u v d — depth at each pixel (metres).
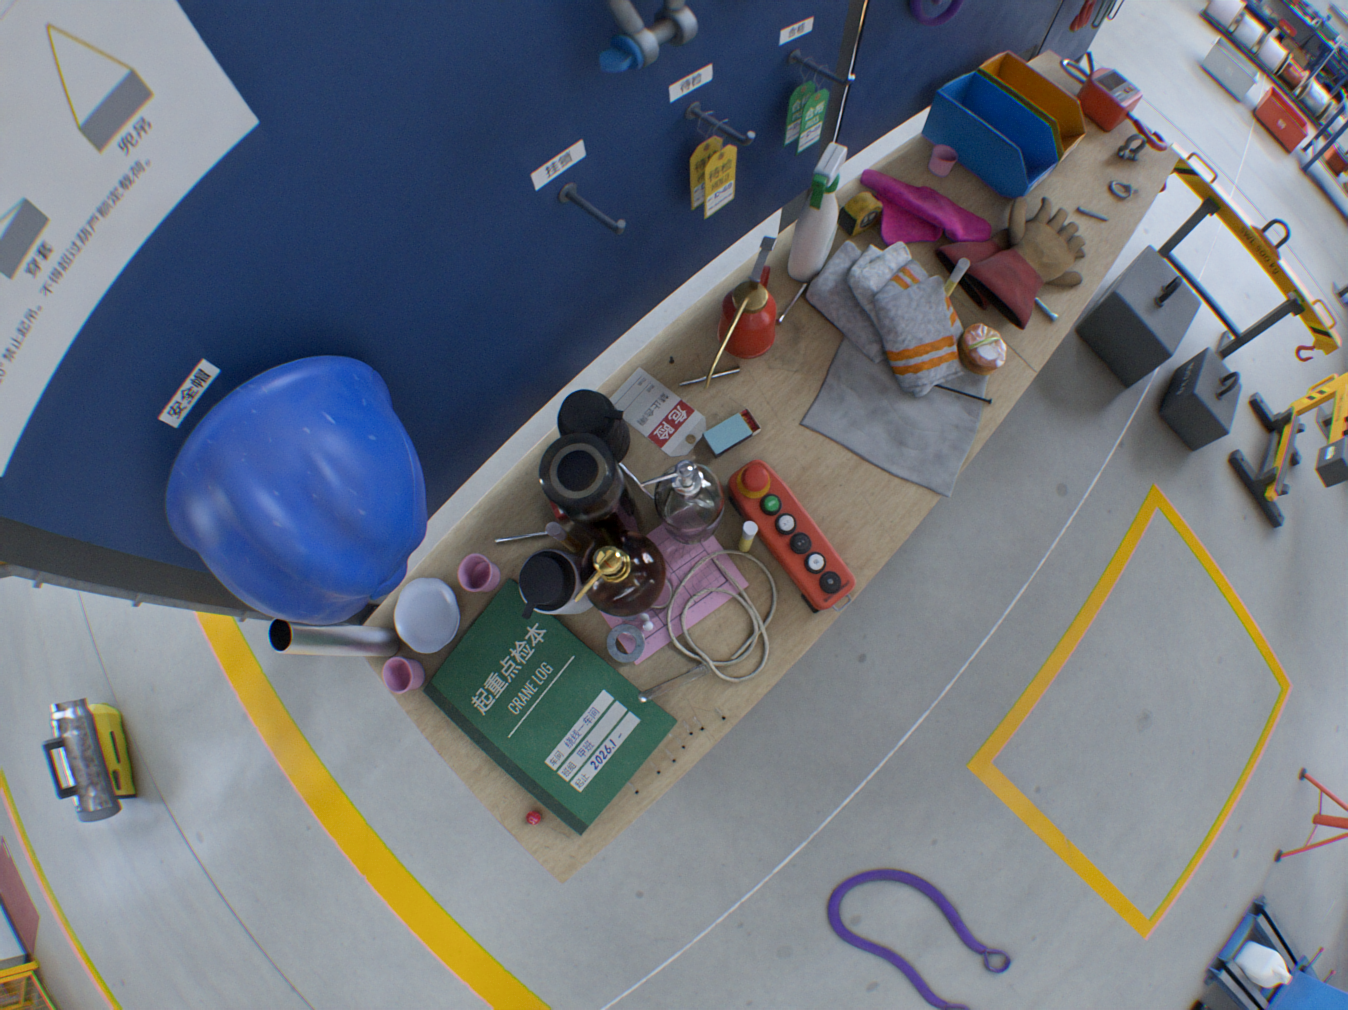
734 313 0.770
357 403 0.389
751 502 0.764
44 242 0.139
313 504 0.336
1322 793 1.271
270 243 0.299
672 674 0.751
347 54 0.237
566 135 0.446
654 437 0.820
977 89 0.899
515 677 0.735
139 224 0.198
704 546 0.785
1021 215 0.873
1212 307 1.682
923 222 0.907
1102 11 1.167
